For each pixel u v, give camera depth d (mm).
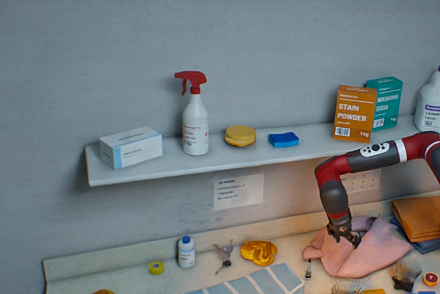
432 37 2288
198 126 1791
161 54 1796
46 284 1988
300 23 1977
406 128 2280
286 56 2013
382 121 2216
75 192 1878
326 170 1872
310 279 2159
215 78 1923
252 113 2057
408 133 2235
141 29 1731
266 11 1896
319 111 2195
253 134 1937
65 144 1787
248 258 2207
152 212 2054
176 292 2002
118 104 1807
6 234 1834
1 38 1563
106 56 1719
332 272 2194
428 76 2378
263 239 2346
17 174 1760
